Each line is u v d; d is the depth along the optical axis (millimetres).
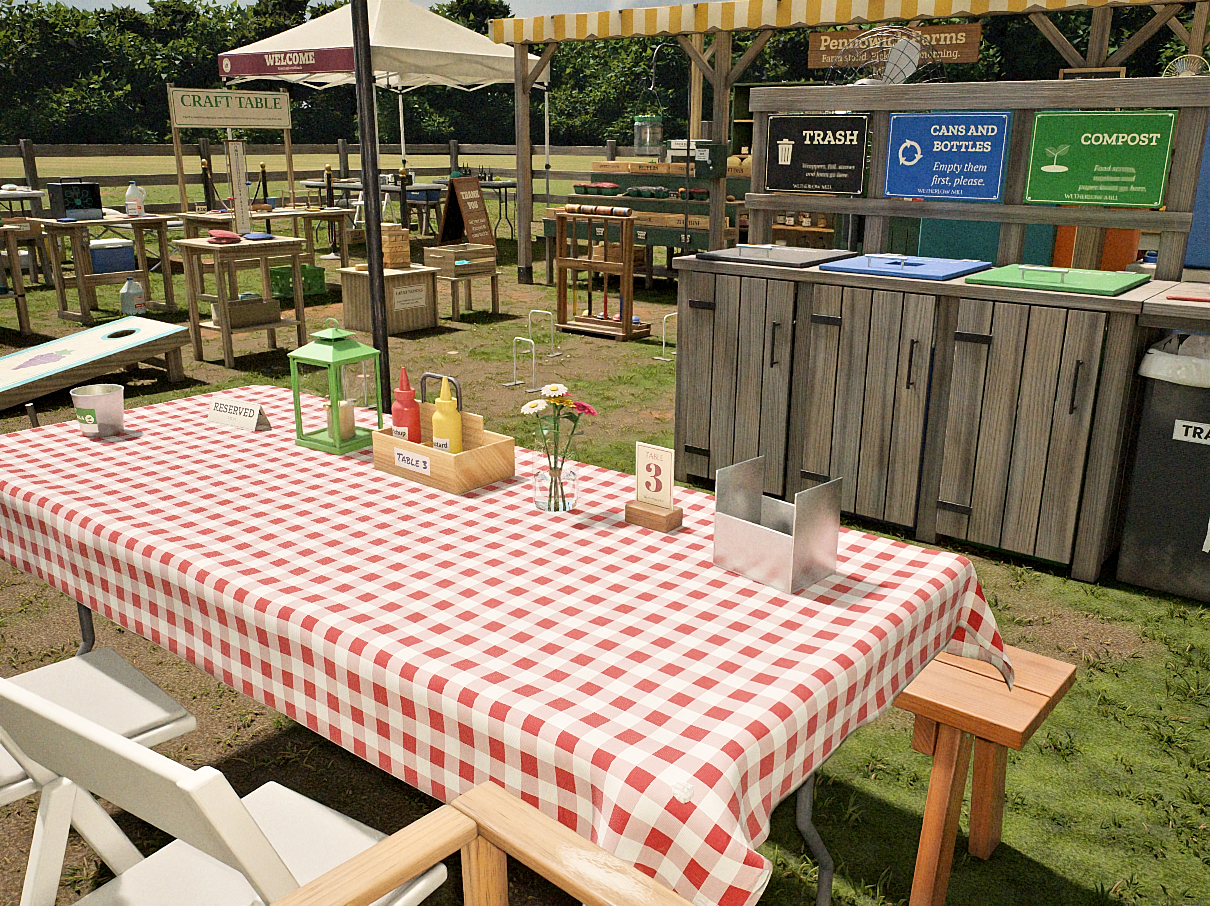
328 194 11410
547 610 1420
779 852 2060
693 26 7795
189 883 1327
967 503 3514
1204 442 3102
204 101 8511
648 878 944
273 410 2421
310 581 1506
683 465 4247
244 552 1608
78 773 1167
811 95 4066
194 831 1055
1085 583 3335
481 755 1211
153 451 2108
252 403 2267
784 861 2054
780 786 1186
